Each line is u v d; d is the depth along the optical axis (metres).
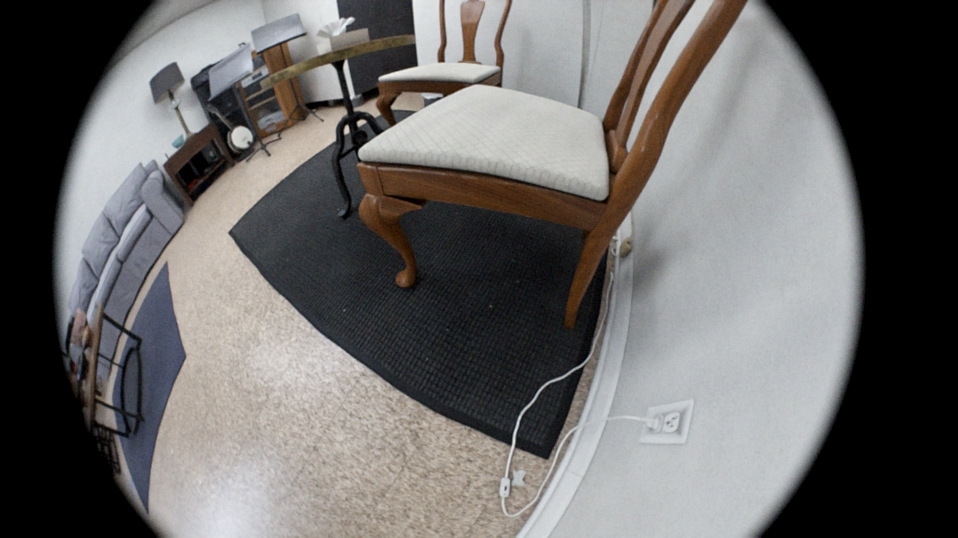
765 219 0.121
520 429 0.468
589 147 0.327
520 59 1.022
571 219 0.336
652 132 0.186
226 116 1.306
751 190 0.150
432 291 0.693
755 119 0.102
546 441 0.443
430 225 0.846
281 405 0.479
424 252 0.776
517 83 1.167
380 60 1.723
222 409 0.423
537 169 0.292
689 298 0.294
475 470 0.416
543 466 0.409
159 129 0.652
